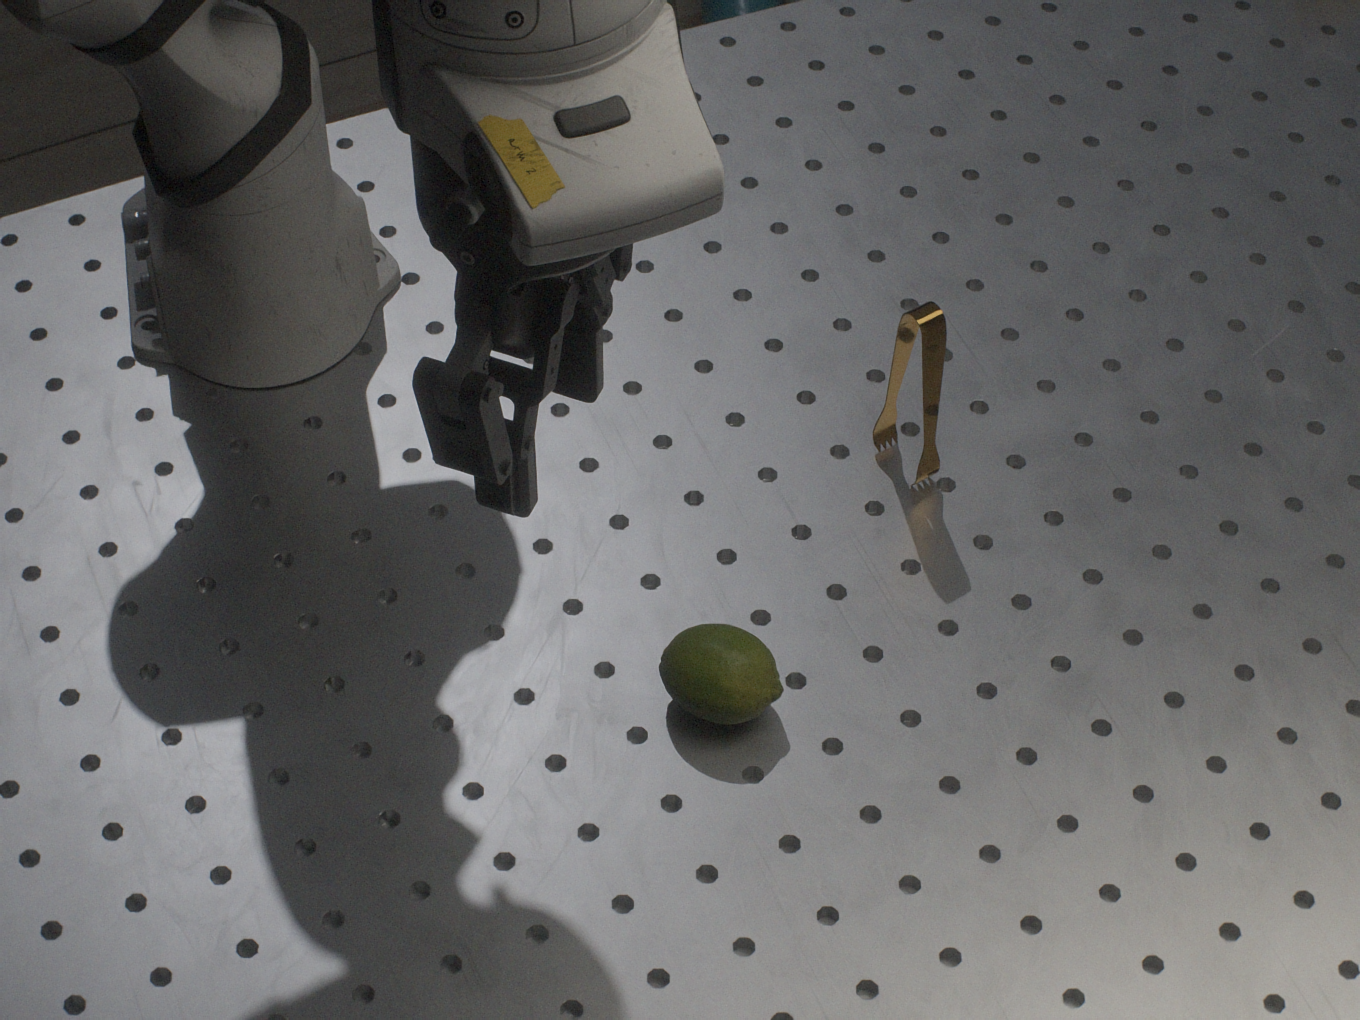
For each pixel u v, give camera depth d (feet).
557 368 2.564
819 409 4.837
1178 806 4.228
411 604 4.496
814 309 5.021
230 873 4.120
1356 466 4.766
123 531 4.597
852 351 4.944
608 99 2.153
